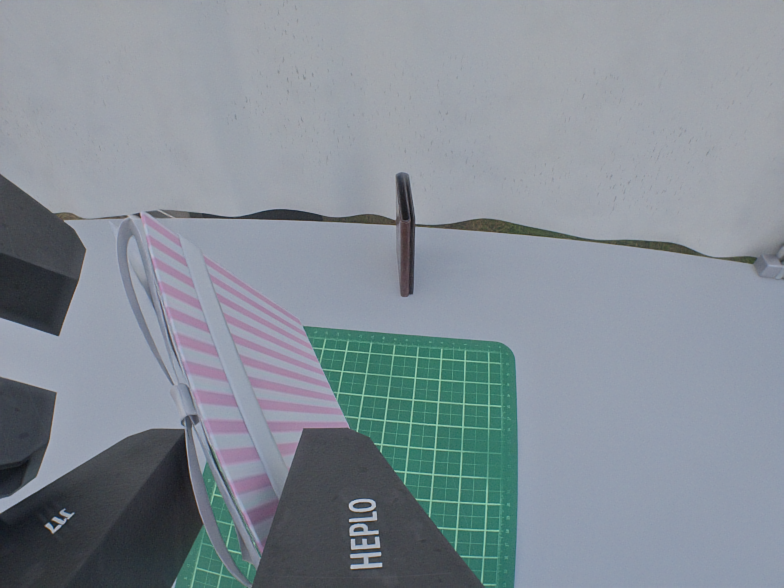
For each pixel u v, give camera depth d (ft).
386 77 1.541
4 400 0.209
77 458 1.382
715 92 1.323
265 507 0.283
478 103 1.604
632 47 1.254
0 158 1.965
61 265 0.288
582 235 1.964
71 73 1.567
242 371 0.371
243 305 0.466
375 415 1.482
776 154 1.405
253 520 0.258
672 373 1.511
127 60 1.533
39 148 1.903
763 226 1.719
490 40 1.402
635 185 1.714
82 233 2.169
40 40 1.444
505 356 1.599
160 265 0.316
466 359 1.599
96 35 1.450
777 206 1.620
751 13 1.121
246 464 0.293
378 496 0.247
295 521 0.226
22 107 1.679
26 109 1.682
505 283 1.818
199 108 1.691
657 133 1.506
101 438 1.437
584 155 1.657
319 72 1.552
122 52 1.504
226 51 1.527
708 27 1.161
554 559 1.153
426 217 2.018
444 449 1.397
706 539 1.119
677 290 1.760
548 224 1.982
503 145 1.752
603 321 1.679
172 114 1.731
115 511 0.225
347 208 2.069
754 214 1.659
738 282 1.775
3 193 0.275
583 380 1.526
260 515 0.270
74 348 1.691
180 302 0.322
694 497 1.208
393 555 0.198
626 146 1.568
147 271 0.364
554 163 1.730
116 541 0.211
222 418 0.296
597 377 1.529
